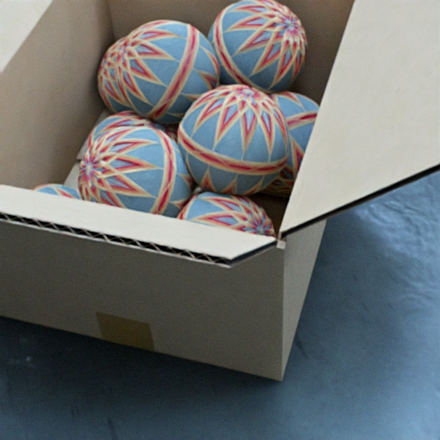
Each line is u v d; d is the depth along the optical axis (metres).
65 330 0.691
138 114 0.728
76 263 0.609
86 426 0.634
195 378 0.658
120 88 0.716
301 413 0.635
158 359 0.670
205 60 0.703
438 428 0.623
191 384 0.654
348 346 0.672
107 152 0.635
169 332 0.645
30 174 0.723
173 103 0.700
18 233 0.601
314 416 0.633
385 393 0.643
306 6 0.755
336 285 0.711
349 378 0.653
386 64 0.566
